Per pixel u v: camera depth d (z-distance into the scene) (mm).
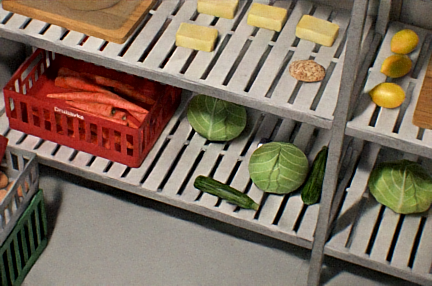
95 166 2609
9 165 2496
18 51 3013
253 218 2485
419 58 2505
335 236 2445
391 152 2675
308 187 2511
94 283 2559
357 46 2002
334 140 2188
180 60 2299
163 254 2637
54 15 2387
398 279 2592
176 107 2772
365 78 2346
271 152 2475
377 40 2426
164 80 2278
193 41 2316
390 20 2438
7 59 2956
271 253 2648
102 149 2606
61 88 2836
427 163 2646
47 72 2847
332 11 2469
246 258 2633
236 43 2353
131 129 2511
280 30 2388
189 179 2849
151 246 2657
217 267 2608
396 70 2238
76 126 2590
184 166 2617
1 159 2433
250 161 2515
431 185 2448
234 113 2607
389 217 2497
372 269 2615
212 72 2269
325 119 2163
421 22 2435
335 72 2279
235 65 2761
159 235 2687
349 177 2650
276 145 2494
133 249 2648
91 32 2352
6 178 2489
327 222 2365
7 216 2433
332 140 2190
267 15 2387
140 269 2597
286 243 2676
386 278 2594
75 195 2791
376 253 2407
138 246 2656
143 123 2529
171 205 2771
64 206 2759
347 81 2069
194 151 2660
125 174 2858
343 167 2835
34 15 2397
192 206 2524
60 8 2409
